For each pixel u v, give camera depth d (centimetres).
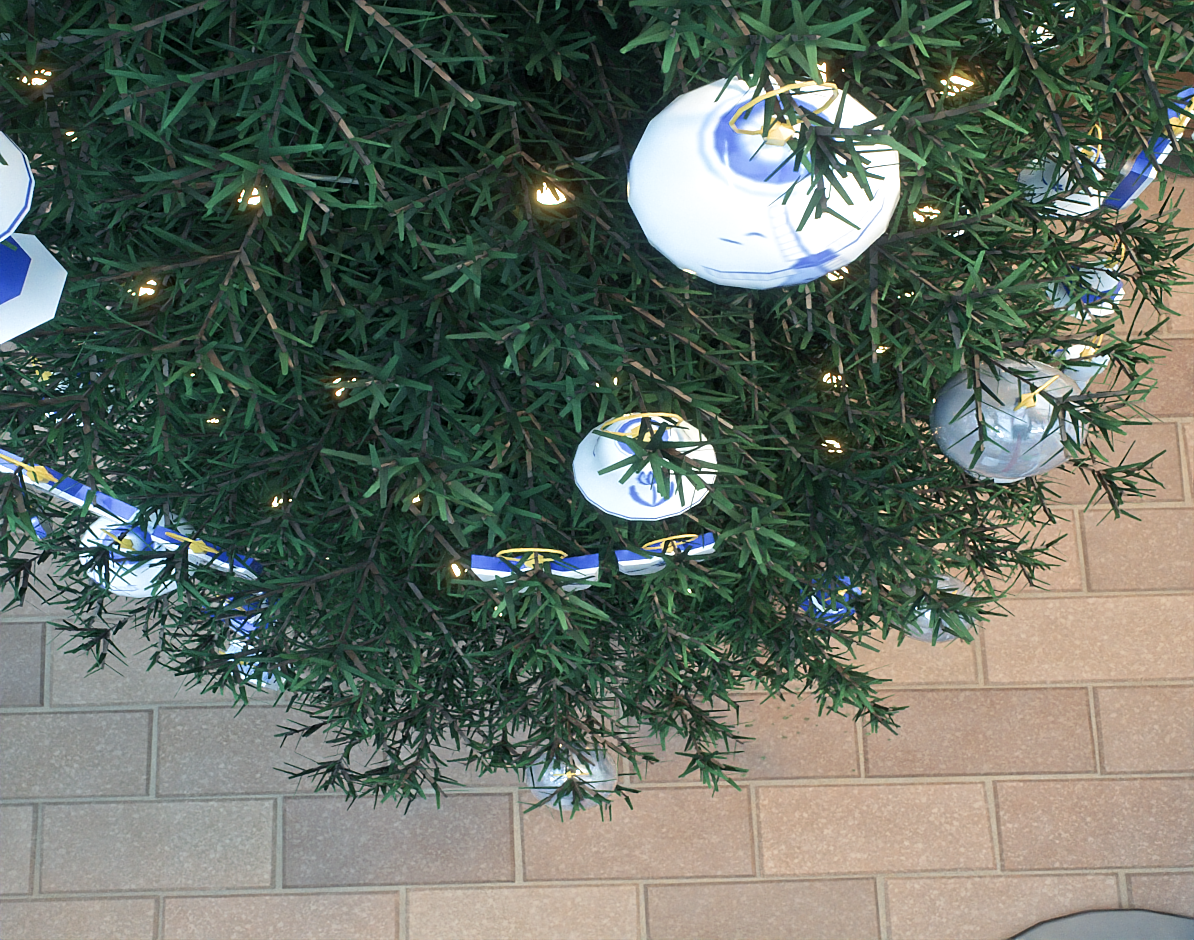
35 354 65.4
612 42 55.0
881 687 165.5
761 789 162.9
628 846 161.6
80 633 117.9
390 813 162.3
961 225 49.5
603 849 161.6
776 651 111.6
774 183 37.2
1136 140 81.8
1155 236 68.9
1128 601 167.3
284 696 165.2
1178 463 170.6
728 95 37.9
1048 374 67.3
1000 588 167.6
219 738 164.0
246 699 95.9
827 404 77.1
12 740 164.0
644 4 35.3
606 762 115.6
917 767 163.4
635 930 159.8
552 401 52.8
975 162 59.0
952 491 131.0
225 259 45.2
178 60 47.4
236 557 71.8
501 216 46.0
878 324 51.7
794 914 160.2
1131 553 168.4
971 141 38.5
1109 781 163.1
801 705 164.9
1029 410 66.3
